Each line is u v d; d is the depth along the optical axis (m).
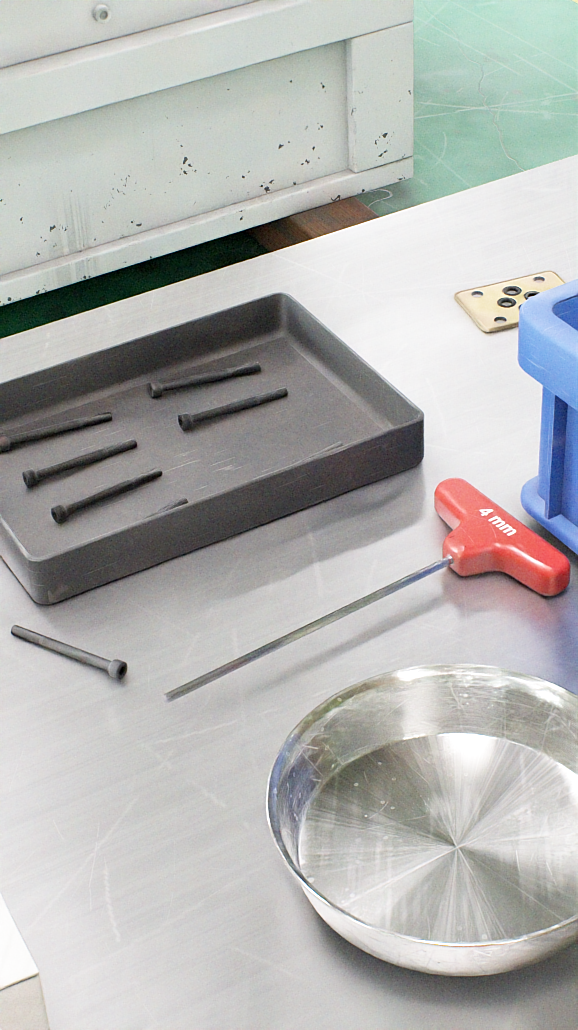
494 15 3.436
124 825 0.790
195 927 0.745
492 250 1.151
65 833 0.788
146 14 2.446
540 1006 0.709
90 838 0.785
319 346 1.045
